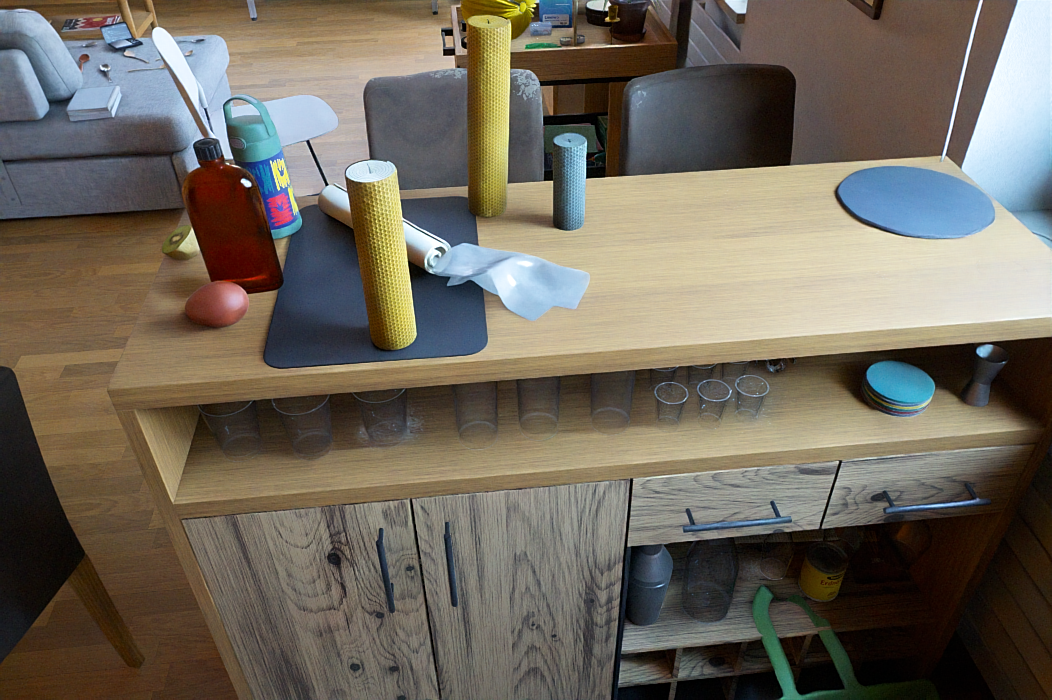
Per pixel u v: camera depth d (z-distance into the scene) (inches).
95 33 190.28
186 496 45.13
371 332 41.40
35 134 126.53
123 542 85.69
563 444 47.74
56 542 62.74
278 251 48.97
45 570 61.92
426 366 40.75
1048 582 57.49
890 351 53.82
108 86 136.88
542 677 58.97
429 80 75.01
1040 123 56.14
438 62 191.19
